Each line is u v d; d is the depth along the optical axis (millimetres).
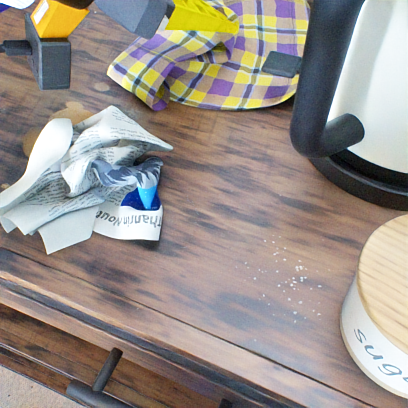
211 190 398
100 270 363
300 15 500
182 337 331
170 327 335
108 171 354
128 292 351
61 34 365
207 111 449
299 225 375
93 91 472
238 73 468
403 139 336
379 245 277
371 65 318
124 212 376
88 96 468
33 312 425
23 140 440
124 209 377
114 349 395
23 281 362
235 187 399
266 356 321
